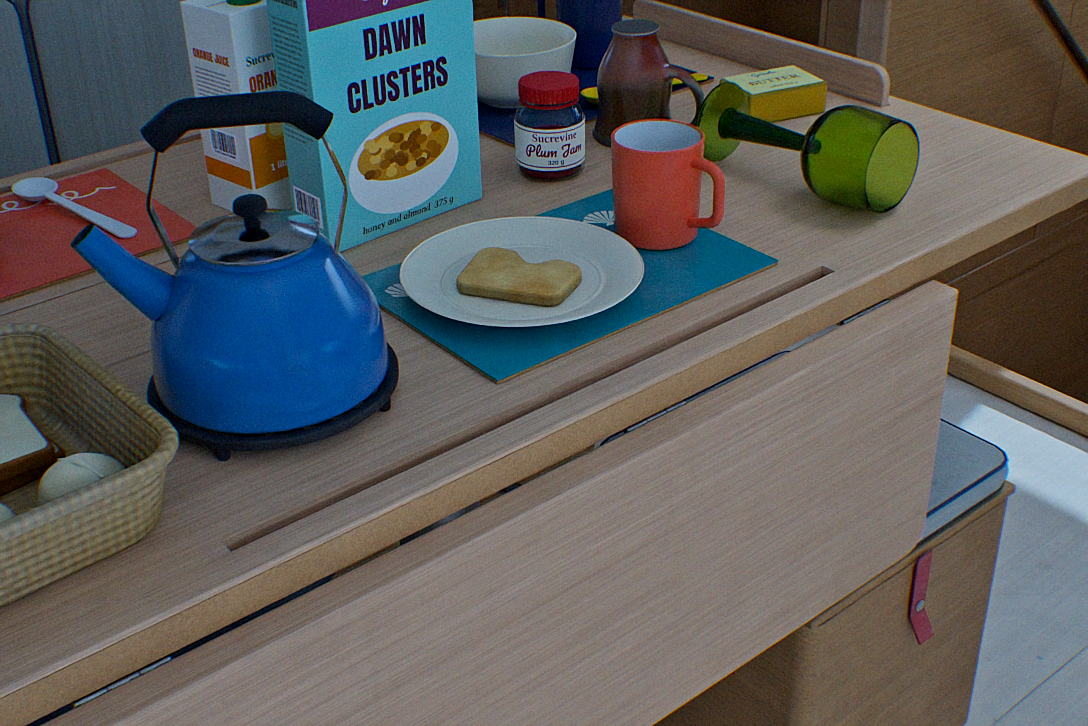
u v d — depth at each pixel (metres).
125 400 0.873
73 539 0.800
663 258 1.166
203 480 0.904
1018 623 1.882
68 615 0.789
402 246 1.209
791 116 1.459
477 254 1.138
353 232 1.203
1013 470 2.197
